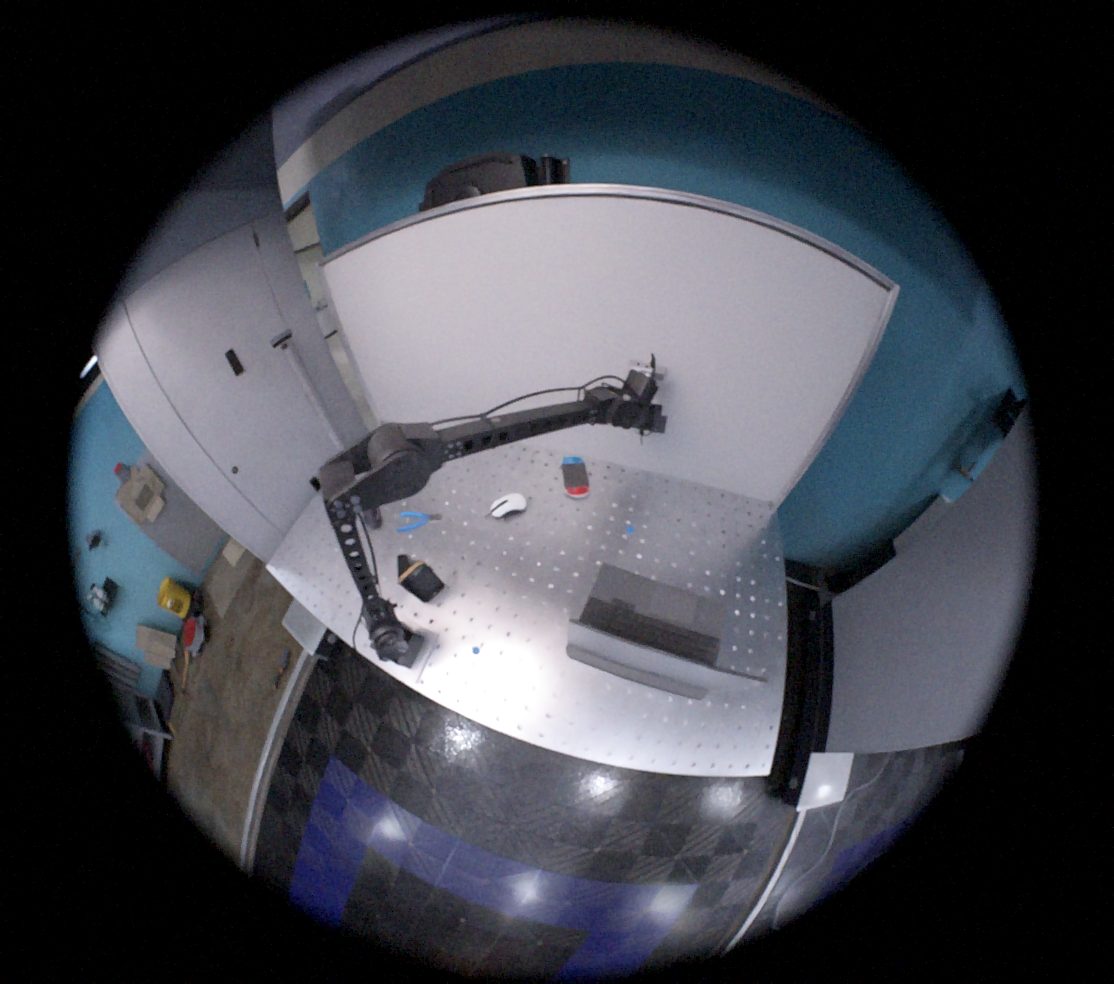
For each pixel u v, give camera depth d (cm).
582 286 55.7
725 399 65.0
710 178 38.6
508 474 95.9
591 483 92.2
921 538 48.3
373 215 67.5
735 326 49.8
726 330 51.6
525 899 40.3
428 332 77.2
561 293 58.6
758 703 47.3
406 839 58.4
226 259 26.9
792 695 95.0
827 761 54.4
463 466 99.2
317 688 104.4
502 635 63.9
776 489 78.8
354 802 66.3
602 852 59.9
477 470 97.7
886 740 27.8
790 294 37.9
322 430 96.0
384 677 114.6
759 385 57.8
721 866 41.4
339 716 96.9
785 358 49.3
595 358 70.1
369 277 63.3
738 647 57.3
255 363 56.8
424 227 49.0
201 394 40.0
